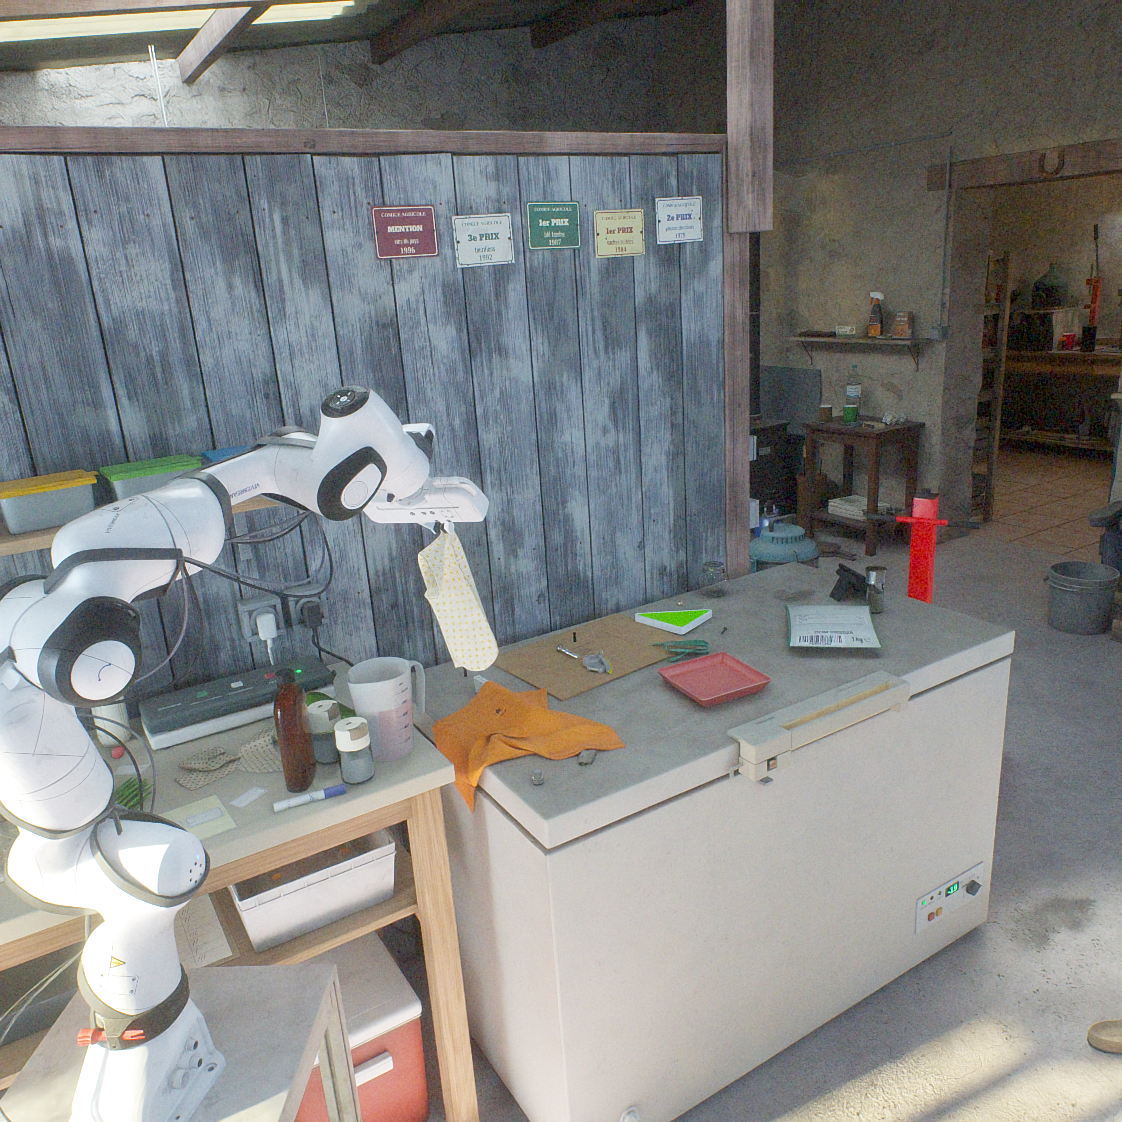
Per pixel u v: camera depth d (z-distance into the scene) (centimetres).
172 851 113.0
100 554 100.6
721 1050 196.1
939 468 542.0
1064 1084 198.7
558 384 230.3
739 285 252.5
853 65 532.0
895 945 222.6
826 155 557.5
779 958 199.4
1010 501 637.0
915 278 527.0
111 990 117.3
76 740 105.5
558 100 626.1
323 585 210.0
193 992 141.5
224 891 188.8
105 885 111.8
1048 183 761.4
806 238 587.6
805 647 216.0
